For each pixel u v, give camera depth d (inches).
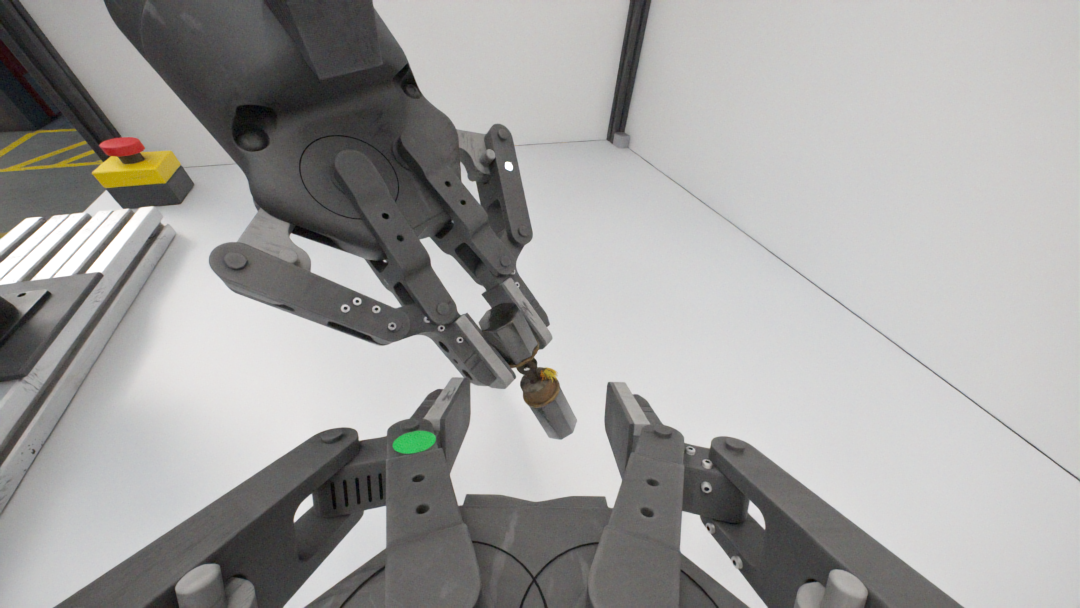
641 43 27.43
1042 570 9.94
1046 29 10.75
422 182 5.46
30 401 10.24
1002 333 12.99
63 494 9.51
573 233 20.95
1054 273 11.60
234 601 2.23
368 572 2.21
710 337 15.62
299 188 4.54
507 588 2.14
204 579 2.07
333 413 11.77
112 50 18.84
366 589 2.10
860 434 12.67
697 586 2.21
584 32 26.50
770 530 2.96
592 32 26.70
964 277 13.61
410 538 2.18
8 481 9.35
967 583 9.59
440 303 5.31
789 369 14.62
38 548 8.65
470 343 5.70
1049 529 10.77
